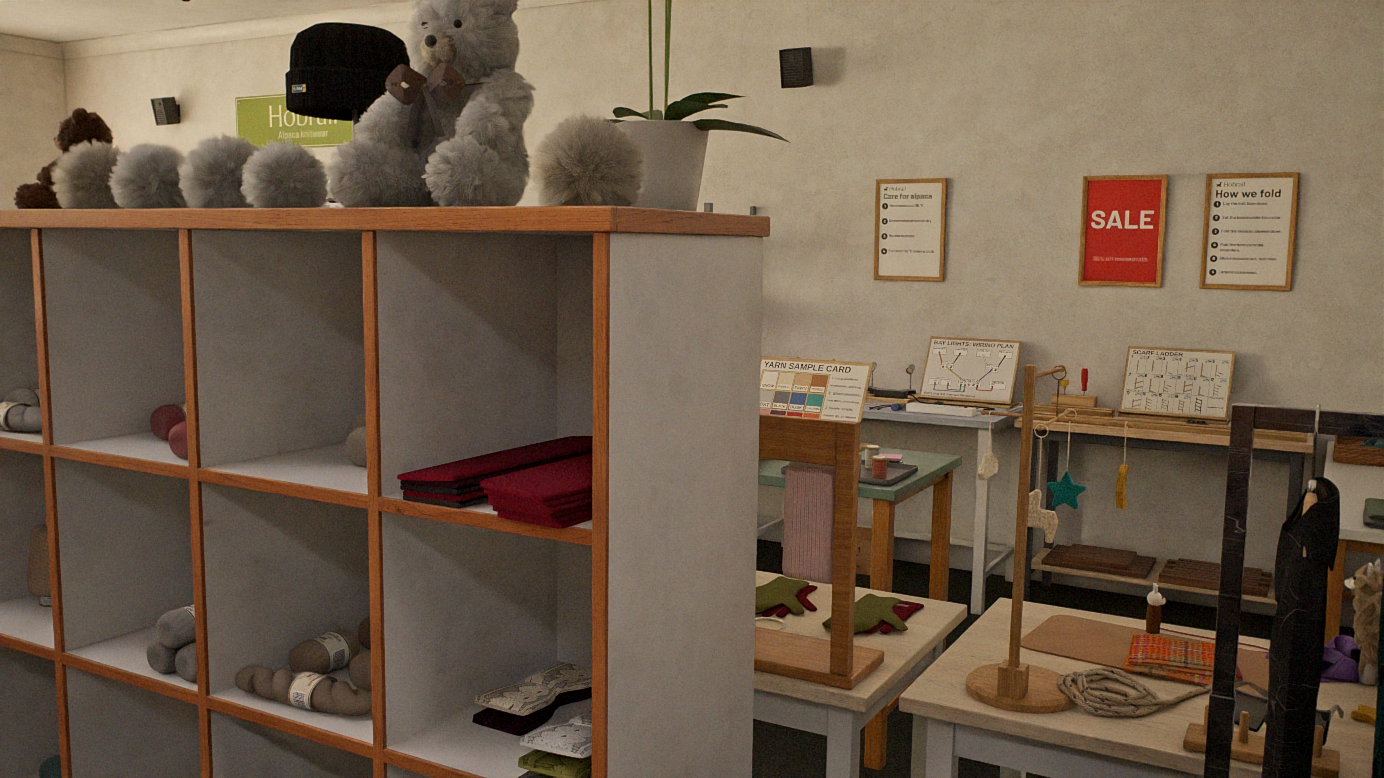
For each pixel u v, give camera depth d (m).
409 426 1.624
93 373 1.999
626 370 1.415
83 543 2.006
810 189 6.010
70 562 1.988
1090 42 5.268
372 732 1.681
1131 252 5.262
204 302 1.750
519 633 1.883
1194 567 5.058
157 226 1.735
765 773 3.524
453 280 1.682
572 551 1.943
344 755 2.074
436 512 1.530
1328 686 1.857
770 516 6.319
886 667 1.914
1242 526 1.252
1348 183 4.829
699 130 1.618
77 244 1.957
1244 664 1.941
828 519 1.836
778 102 6.048
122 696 2.093
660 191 1.615
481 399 1.756
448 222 1.459
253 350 1.836
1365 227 4.816
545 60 6.738
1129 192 5.231
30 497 2.299
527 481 1.451
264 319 1.850
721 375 1.633
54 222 1.857
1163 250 5.207
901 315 5.838
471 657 1.780
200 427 1.760
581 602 1.944
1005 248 5.550
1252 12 4.938
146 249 2.070
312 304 1.934
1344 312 4.884
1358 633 1.866
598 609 1.415
